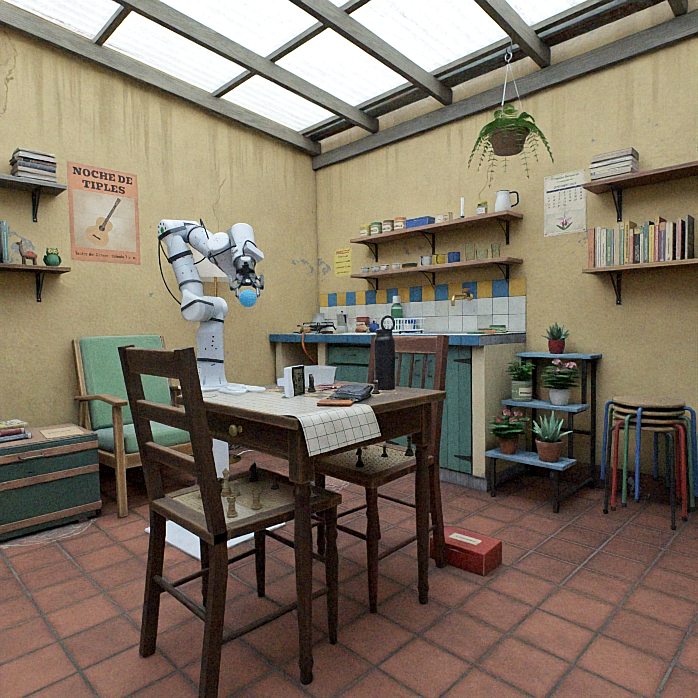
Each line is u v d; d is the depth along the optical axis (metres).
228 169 3.881
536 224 3.091
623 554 2.080
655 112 2.613
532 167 3.092
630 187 2.700
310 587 1.348
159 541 1.506
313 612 1.700
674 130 2.557
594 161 2.667
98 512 2.580
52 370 3.054
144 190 3.425
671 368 2.616
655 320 2.658
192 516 1.357
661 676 1.369
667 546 2.146
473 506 2.649
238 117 3.834
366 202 4.090
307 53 3.214
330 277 4.439
